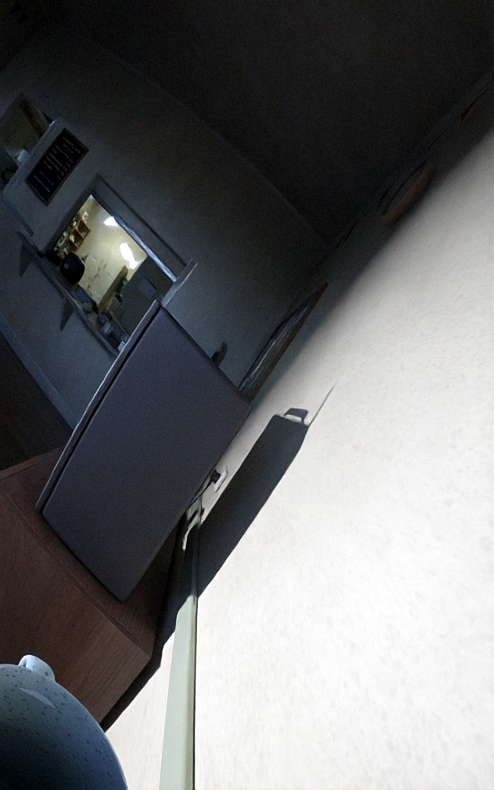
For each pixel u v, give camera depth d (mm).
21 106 3806
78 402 3163
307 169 2707
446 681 136
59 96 2909
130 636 532
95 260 8645
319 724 194
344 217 2845
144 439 566
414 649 172
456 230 492
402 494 284
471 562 172
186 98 3011
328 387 687
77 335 3134
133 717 471
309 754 179
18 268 2982
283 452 703
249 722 256
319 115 2076
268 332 3415
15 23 2212
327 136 2200
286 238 3405
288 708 232
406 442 326
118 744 435
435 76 1149
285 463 648
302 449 610
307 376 916
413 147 1670
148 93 3100
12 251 2956
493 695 103
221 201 3293
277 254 3398
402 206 976
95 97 2997
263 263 3381
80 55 2900
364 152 2050
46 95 2869
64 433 2905
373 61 1375
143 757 346
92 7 2222
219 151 3263
